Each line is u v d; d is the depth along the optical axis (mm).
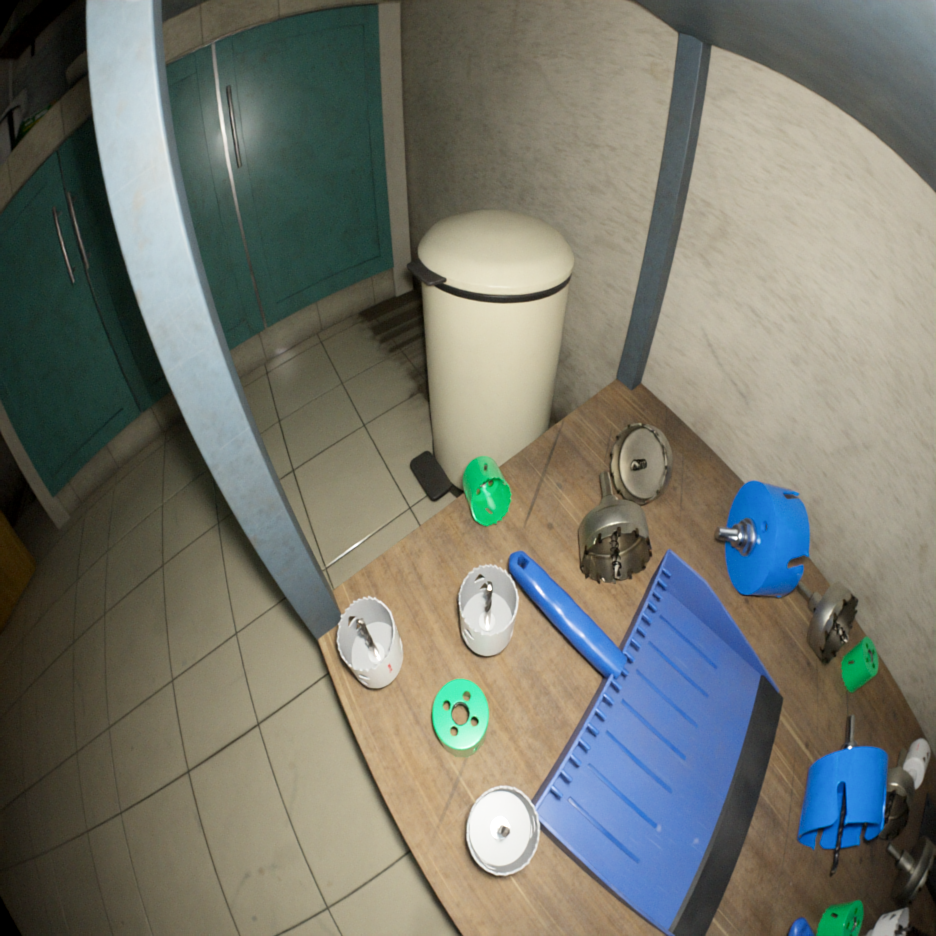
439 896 214
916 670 214
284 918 292
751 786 241
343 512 704
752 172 312
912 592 229
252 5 433
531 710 311
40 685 306
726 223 374
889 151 135
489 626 313
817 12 61
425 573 389
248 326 882
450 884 221
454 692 277
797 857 181
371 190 945
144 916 184
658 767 270
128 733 371
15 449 361
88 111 252
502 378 538
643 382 605
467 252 460
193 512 675
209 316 144
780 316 354
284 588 272
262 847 348
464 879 224
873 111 97
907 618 238
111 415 645
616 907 203
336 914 315
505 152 659
